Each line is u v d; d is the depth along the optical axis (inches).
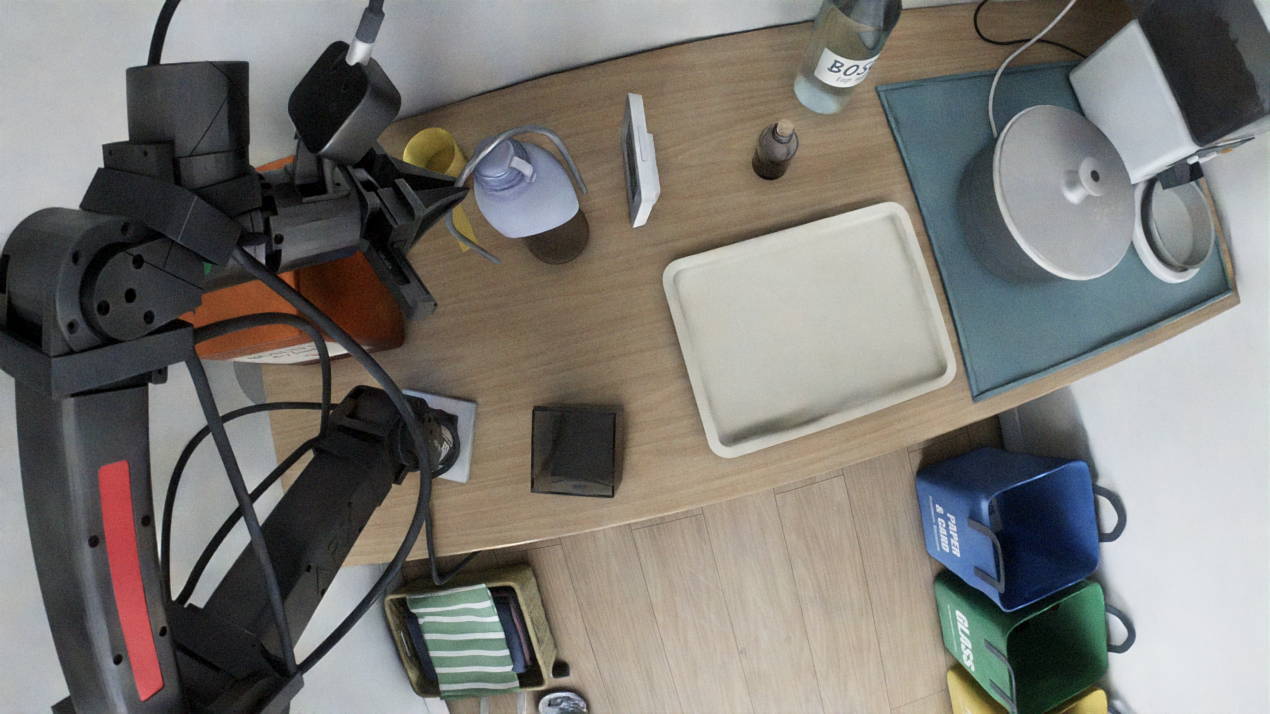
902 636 50.67
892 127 23.39
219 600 9.69
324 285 16.77
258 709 8.18
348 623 10.26
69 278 5.06
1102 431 37.54
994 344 21.96
